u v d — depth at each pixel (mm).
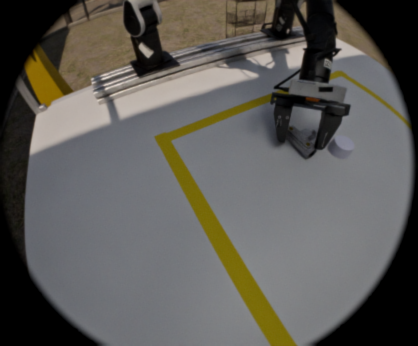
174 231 290
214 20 3760
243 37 653
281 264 254
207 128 423
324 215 292
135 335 207
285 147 380
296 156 365
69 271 255
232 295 235
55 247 276
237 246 273
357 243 261
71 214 312
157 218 303
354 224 279
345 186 320
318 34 293
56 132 446
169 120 445
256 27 3404
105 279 250
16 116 2121
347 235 270
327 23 281
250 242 275
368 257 246
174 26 3626
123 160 379
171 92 516
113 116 467
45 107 507
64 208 319
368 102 467
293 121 426
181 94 507
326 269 244
